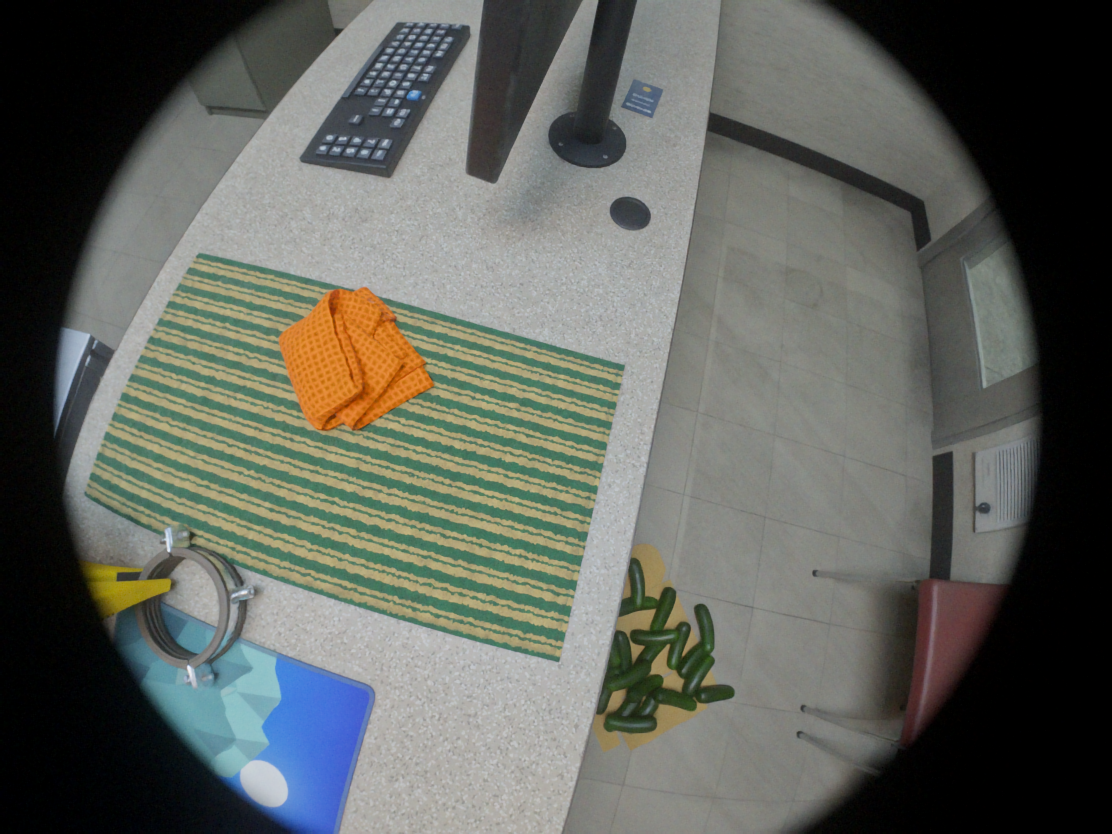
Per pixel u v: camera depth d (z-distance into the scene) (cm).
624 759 117.9
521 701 40.0
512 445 47.0
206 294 48.7
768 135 190.7
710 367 159.2
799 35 144.1
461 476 45.5
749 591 136.3
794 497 147.4
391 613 40.9
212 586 39.9
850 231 189.4
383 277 52.1
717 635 131.3
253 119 175.8
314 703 37.6
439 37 64.1
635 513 46.6
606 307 53.9
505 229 55.9
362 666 39.5
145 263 149.5
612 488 47.1
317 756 36.1
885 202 199.7
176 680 36.2
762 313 169.0
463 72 64.7
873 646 134.0
